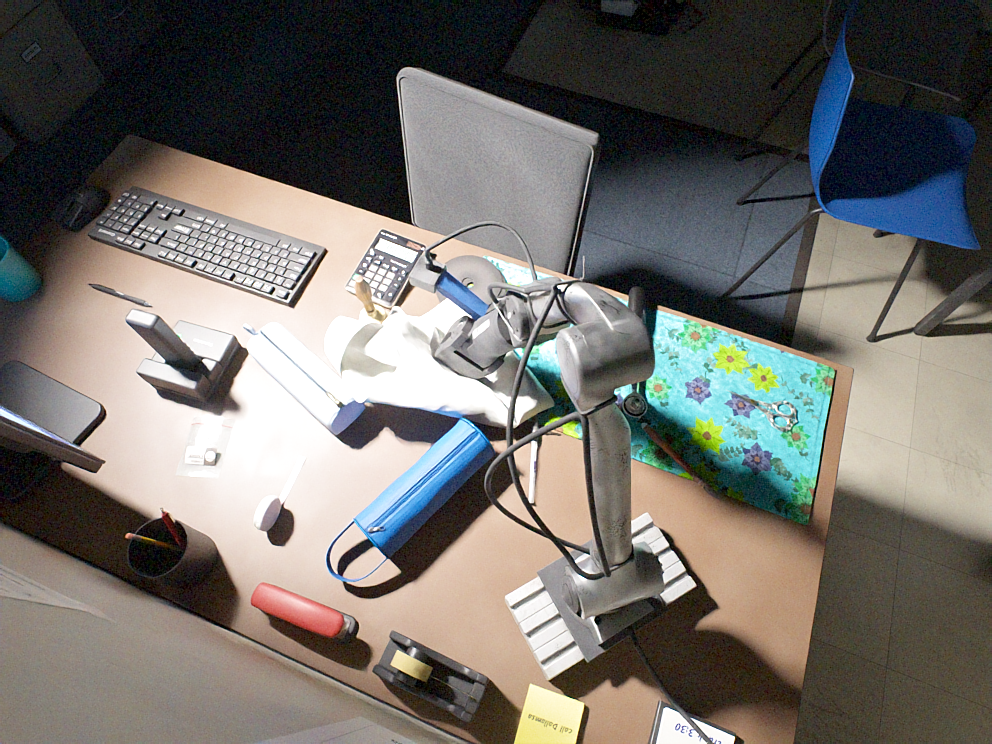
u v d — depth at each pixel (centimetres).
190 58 256.9
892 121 174.4
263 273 115.1
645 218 218.0
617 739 83.2
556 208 126.5
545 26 265.7
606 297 58.1
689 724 81.2
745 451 101.1
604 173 227.6
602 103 243.8
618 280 206.2
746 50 258.4
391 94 246.8
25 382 106.0
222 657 62.1
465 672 84.0
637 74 251.8
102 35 242.7
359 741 43.4
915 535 168.2
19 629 37.3
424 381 97.5
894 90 247.3
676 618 90.1
